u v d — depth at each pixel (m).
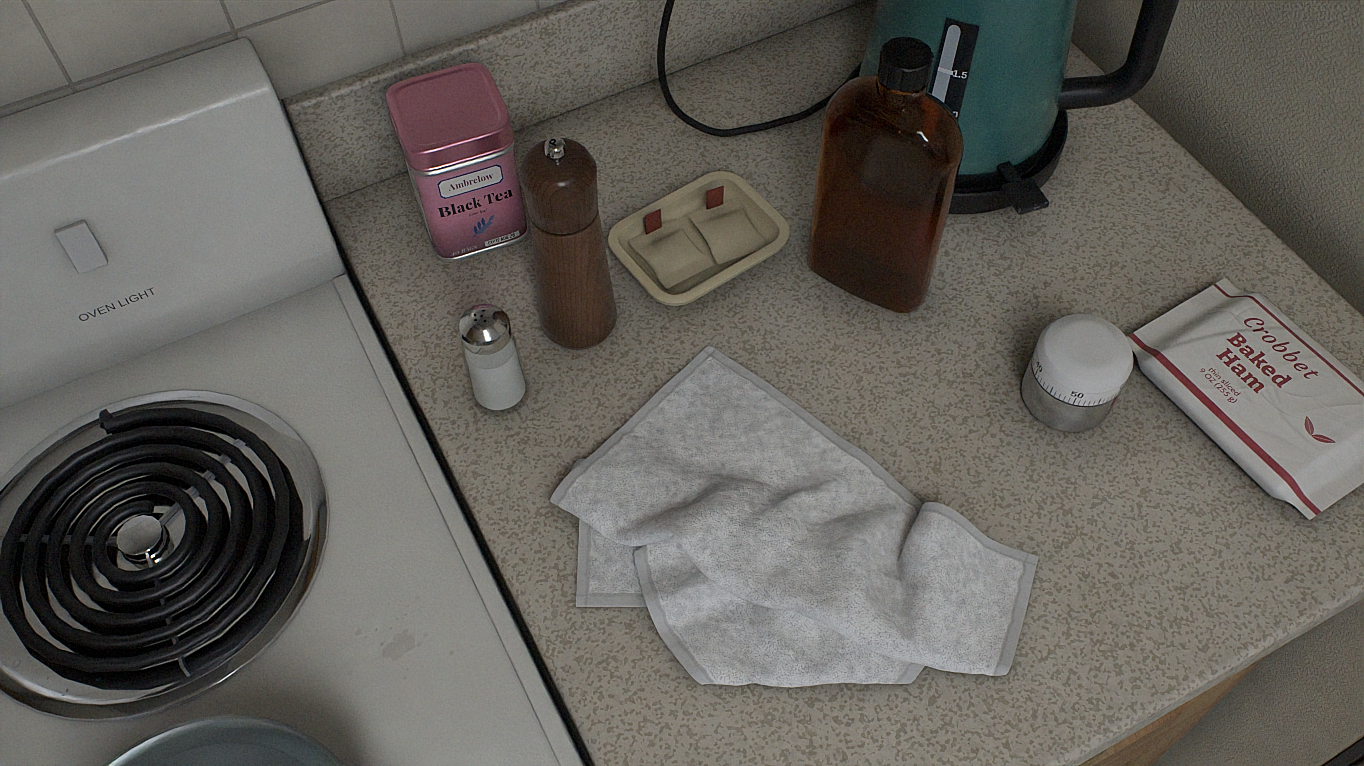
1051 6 0.812
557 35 0.933
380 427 0.848
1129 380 0.846
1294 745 1.218
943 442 0.820
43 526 0.795
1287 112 0.904
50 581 0.772
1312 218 0.923
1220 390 0.814
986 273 0.901
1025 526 0.784
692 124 0.977
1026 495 0.797
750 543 0.749
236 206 0.838
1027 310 0.881
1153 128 0.982
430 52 0.896
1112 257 0.908
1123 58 1.040
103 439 0.830
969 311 0.882
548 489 0.805
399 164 0.954
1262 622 0.746
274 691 0.743
